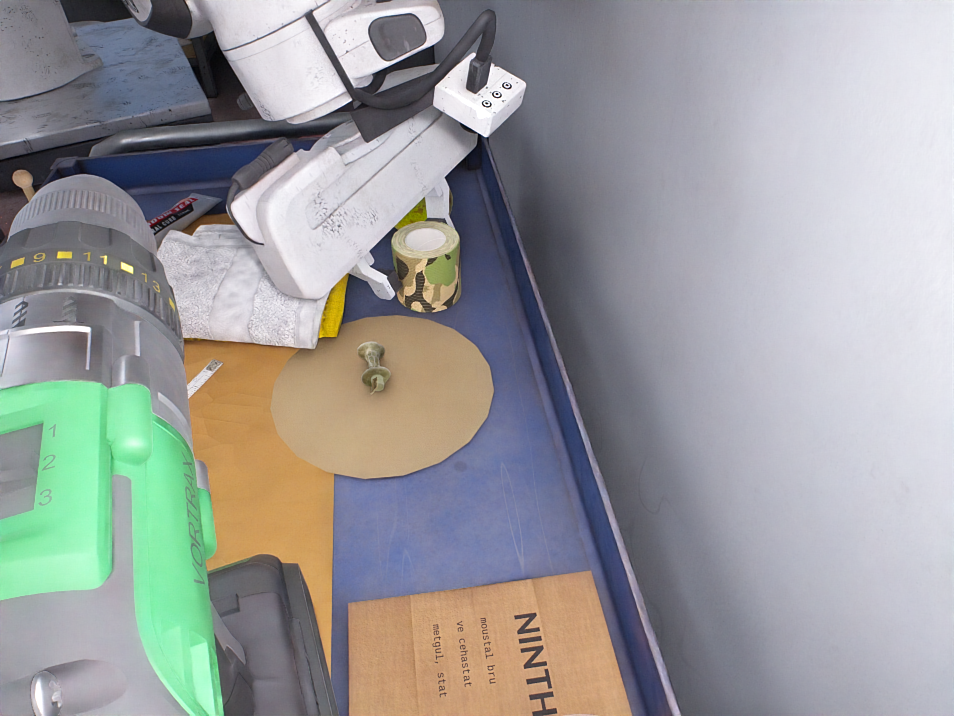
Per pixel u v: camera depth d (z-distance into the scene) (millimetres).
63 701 92
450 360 455
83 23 2386
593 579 332
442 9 1383
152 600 108
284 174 398
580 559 345
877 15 171
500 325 483
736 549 288
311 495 376
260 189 389
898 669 189
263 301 455
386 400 428
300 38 355
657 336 358
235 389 438
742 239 256
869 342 189
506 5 681
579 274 507
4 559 98
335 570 342
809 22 200
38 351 134
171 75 759
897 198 172
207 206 590
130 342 156
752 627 279
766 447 254
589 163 450
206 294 459
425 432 408
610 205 415
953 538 164
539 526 360
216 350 467
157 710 95
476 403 426
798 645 243
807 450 227
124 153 612
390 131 422
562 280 565
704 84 273
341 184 418
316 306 471
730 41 248
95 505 110
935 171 158
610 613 322
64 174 600
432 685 295
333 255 420
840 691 219
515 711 287
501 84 337
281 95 374
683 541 350
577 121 468
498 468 389
